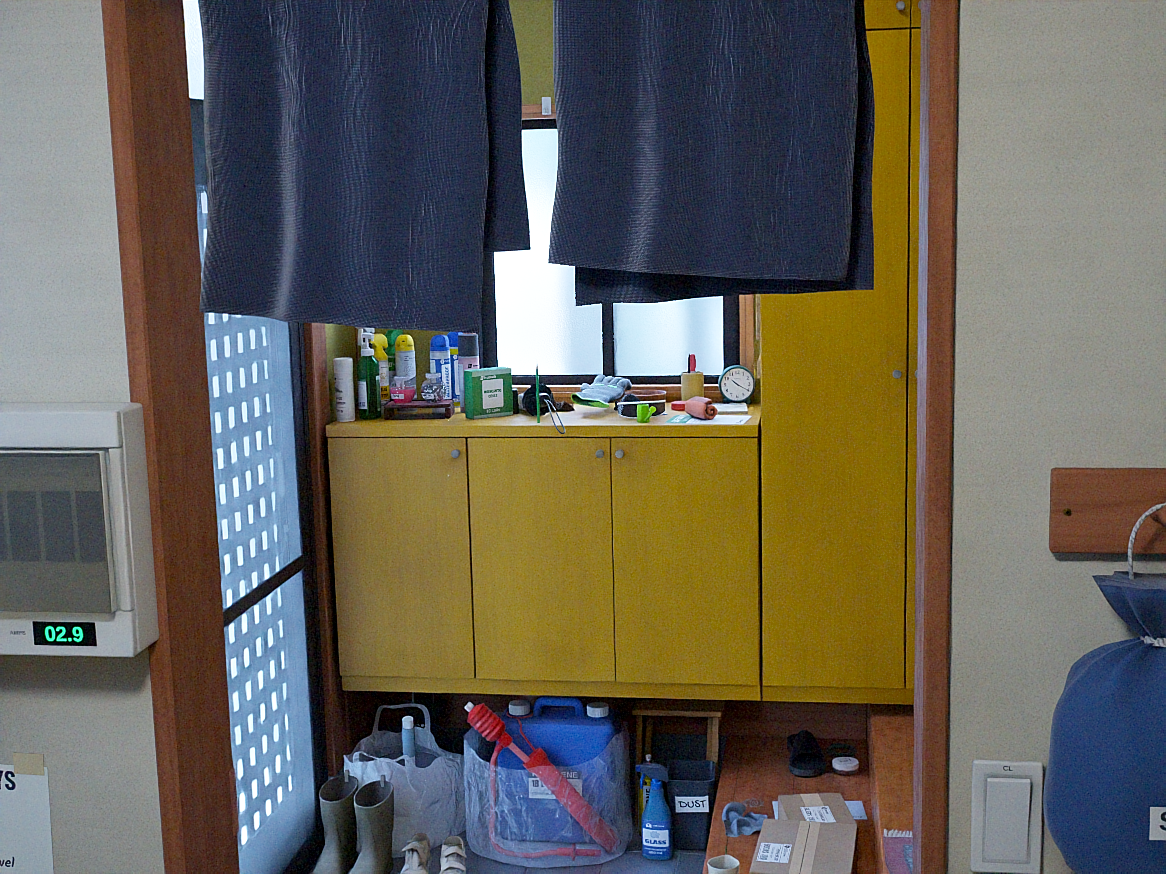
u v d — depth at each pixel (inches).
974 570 61.86
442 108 63.18
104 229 64.82
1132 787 58.06
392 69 63.17
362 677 173.23
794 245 62.02
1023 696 62.40
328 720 172.93
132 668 67.94
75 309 65.59
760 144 61.48
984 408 60.76
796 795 156.91
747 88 61.01
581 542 165.92
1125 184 58.63
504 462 165.71
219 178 65.24
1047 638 61.88
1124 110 58.21
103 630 64.55
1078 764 58.99
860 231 63.29
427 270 64.45
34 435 63.57
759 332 161.85
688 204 62.25
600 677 168.09
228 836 73.71
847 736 181.62
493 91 64.74
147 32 64.88
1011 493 61.15
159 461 66.07
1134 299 59.27
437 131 63.45
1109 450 60.33
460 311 64.54
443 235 64.01
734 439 161.69
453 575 168.63
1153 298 59.16
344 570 170.37
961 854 63.85
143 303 64.66
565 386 180.45
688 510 163.65
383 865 165.70
